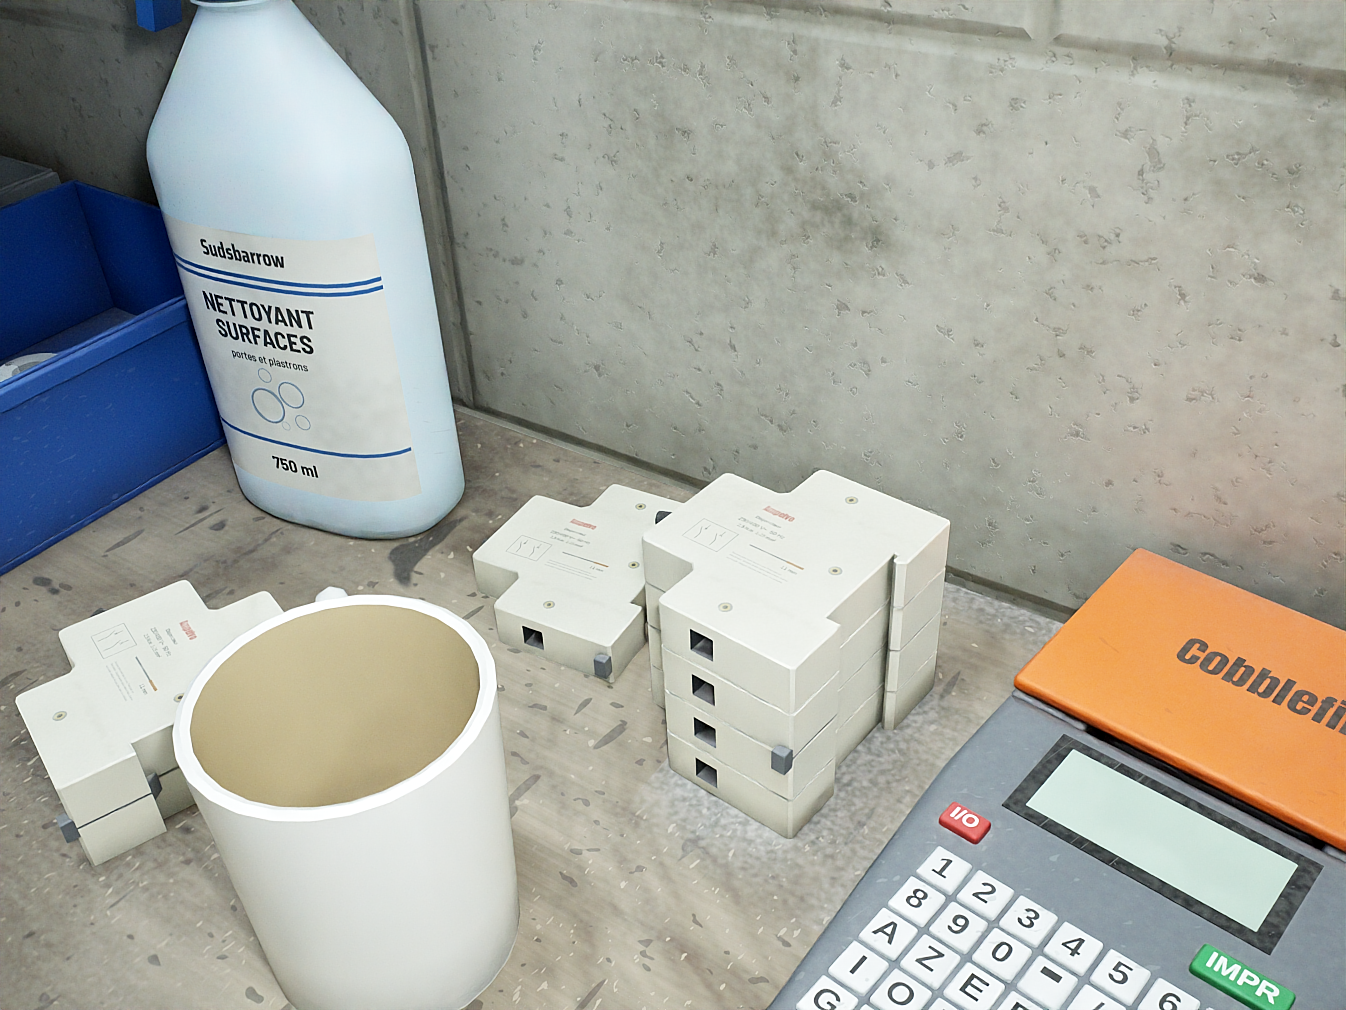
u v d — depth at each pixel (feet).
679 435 1.786
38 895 1.307
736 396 1.689
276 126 1.439
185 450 1.910
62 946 1.257
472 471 1.881
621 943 1.232
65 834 1.294
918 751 1.410
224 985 1.215
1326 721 1.207
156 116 1.521
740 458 1.743
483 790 1.077
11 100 2.302
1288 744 1.187
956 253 1.403
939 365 1.489
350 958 1.089
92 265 2.266
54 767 1.287
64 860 1.342
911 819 1.154
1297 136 1.153
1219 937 1.040
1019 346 1.418
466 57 1.653
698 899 1.268
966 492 1.559
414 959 1.110
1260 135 1.170
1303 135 1.150
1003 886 1.082
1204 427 1.344
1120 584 1.376
